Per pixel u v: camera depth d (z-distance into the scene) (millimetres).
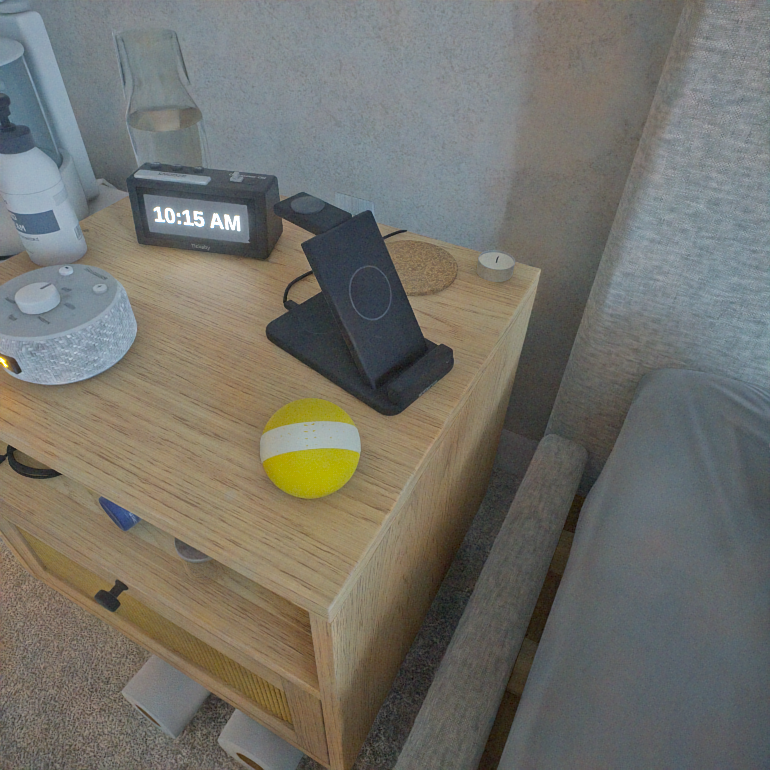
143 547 569
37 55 784
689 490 505
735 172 524
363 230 464
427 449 445
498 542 702
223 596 535
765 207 531
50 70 806
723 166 526
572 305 832
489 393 605
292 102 850
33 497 608
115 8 899
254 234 611
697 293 607
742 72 478
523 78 682
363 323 464
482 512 1029
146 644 713
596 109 665
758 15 453
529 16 641
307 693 498
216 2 811
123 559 559
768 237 545
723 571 451
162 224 623
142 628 690
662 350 664
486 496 1053
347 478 388
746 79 480
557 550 768
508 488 1067
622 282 637
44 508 598
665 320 641
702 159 530
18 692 806
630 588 442
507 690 651
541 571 673
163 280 598
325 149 871
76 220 608
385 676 638
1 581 920
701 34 477
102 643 855
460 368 511
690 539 470
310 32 772
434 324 555
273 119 883
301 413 376
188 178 599
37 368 462
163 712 718
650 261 609
